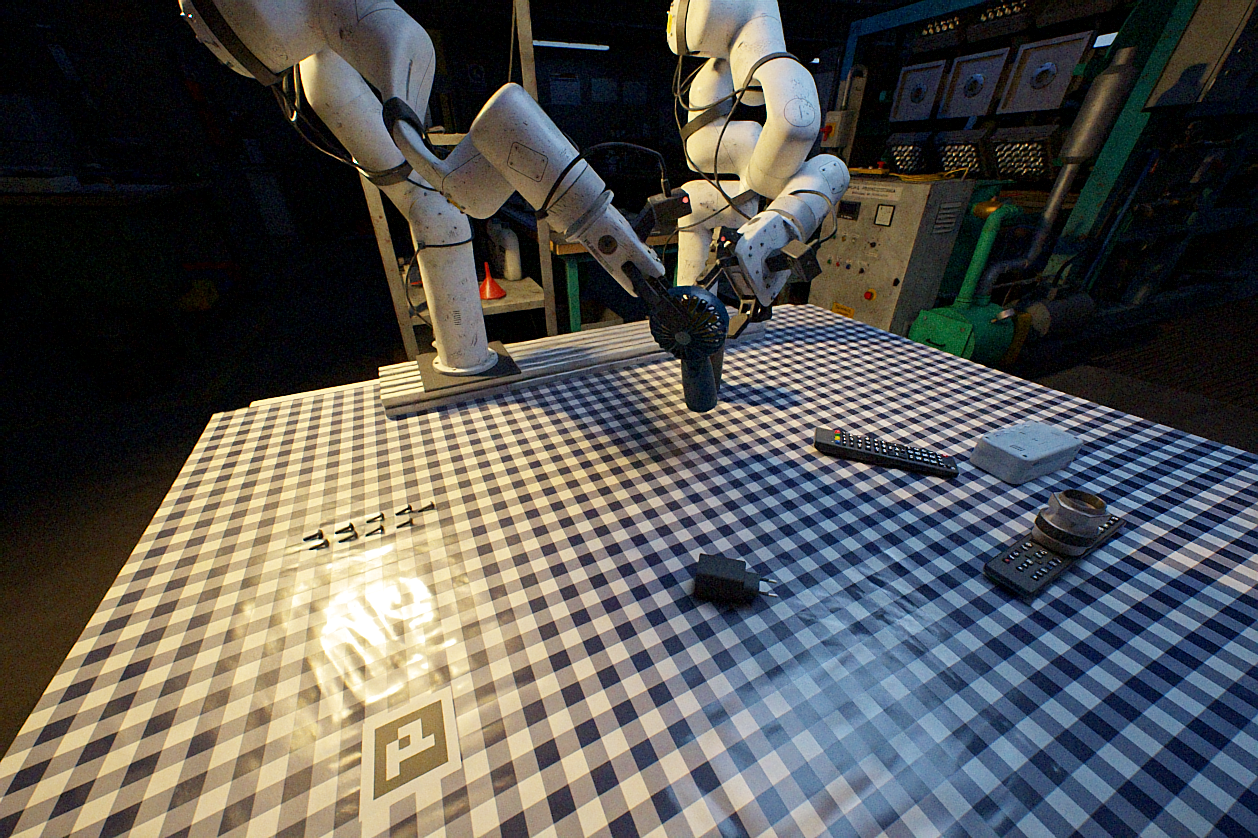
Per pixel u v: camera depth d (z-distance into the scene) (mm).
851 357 1074
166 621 498
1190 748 397
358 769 378
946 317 2317
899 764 378
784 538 589
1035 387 938
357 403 903
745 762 378
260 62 531
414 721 407
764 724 402
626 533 599
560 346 1037
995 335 2289
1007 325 2319
